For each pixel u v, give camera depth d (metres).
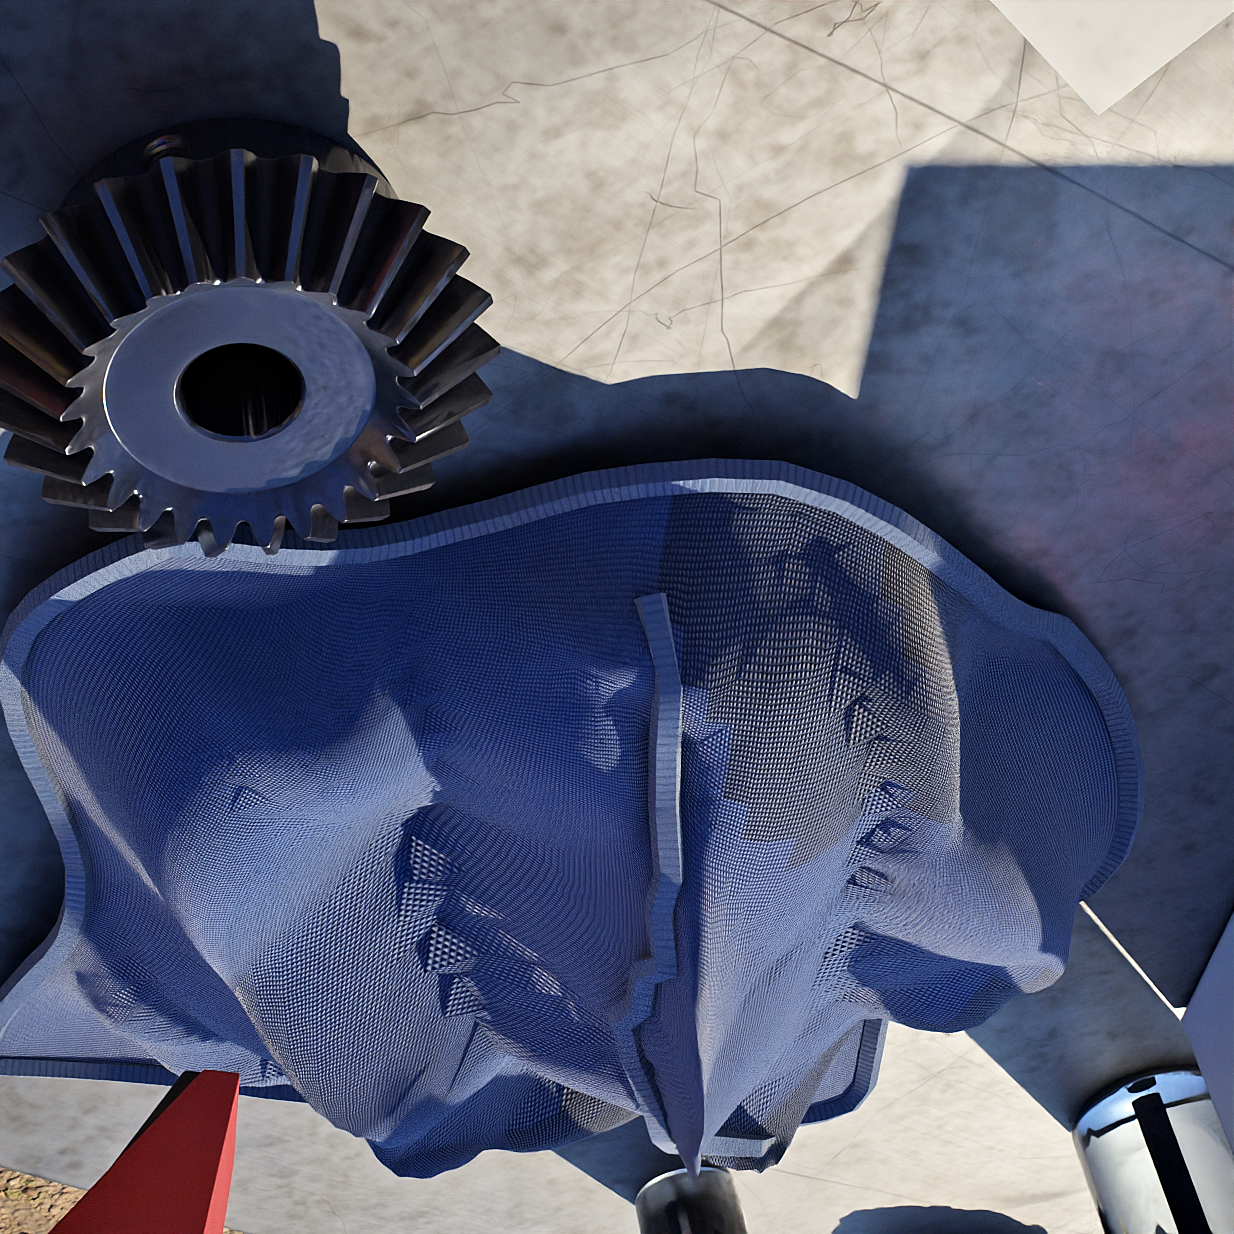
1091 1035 0.379
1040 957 0.297
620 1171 0.384
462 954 0.292
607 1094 0.293
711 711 0.257
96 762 0.265
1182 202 0.251
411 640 0.261
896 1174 0.402
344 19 0.216
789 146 0.236
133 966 0.296
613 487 0.258
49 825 0.294
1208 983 0.366
